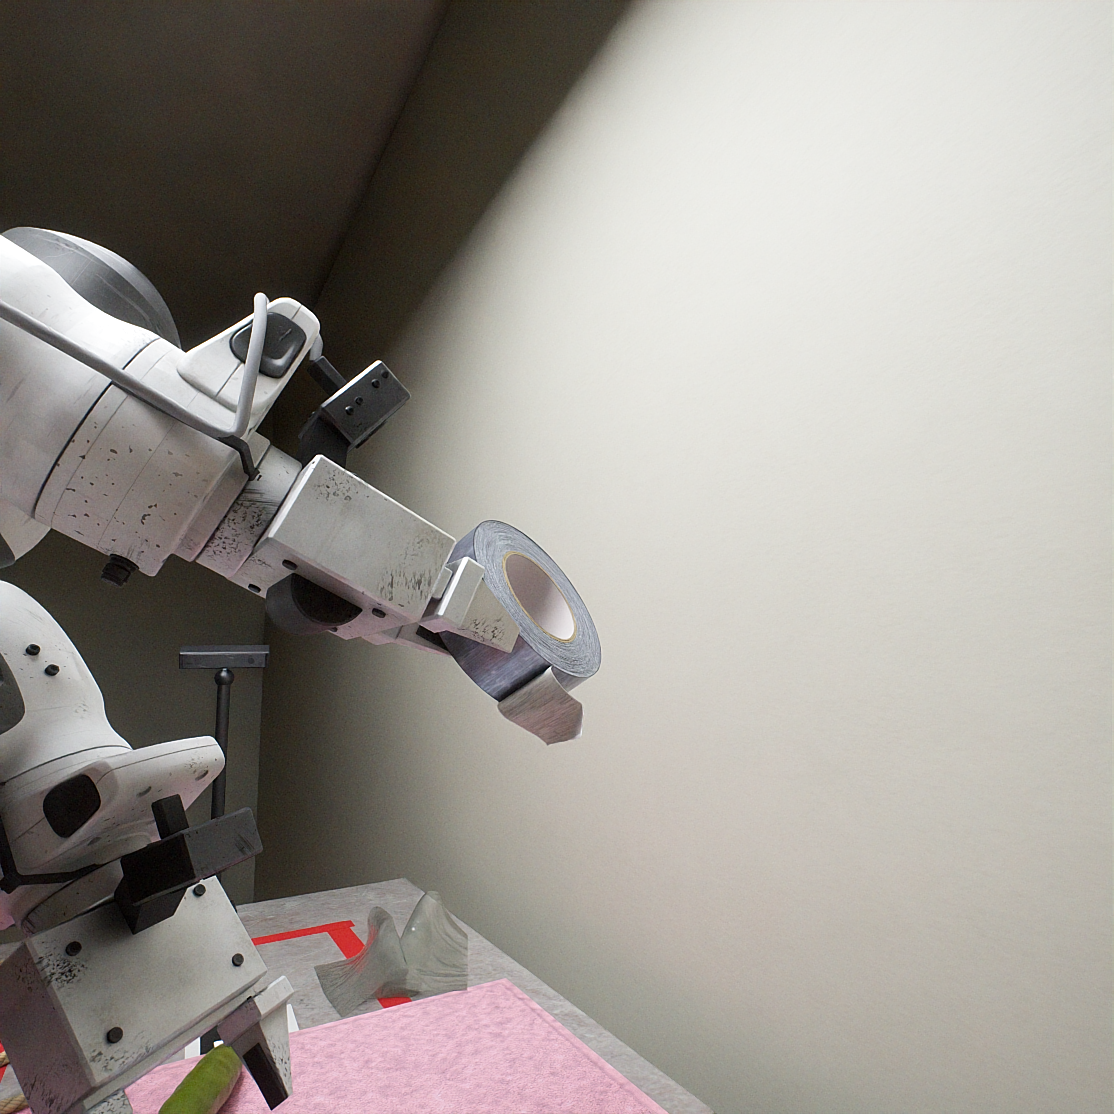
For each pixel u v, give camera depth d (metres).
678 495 0.731
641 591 0.777
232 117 1.738
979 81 0.481
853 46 0.573
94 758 0.361
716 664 0.668
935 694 0.482
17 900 0.332
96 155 1.848
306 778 2.245
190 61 1.580
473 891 1.108
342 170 1.927
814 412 0.585
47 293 0.254
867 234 0.551
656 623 0.750
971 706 0.461
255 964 0.373
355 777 1.744
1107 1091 0.385
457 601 0.308
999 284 0.461
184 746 0.352
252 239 2.211
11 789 0.335
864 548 0.537
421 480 1.444
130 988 0.321
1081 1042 0.397
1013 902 0.432
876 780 0.516
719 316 0.693
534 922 0.937
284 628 0.331
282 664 2.761
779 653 0.603
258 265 2.348
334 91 1.670
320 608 0.300
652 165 0.806
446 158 1.428
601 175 0.902
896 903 0.497
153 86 1.643
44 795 0.326
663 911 0.713
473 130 1.306
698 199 0.732
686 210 0.748
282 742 2.658
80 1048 0.292
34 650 0.375
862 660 0.532
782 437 0.614
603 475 0.856
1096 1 0.422
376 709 1.623
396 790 1.464
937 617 0.484
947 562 0.480
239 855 0.334
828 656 0.559
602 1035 0.651
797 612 0.588
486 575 0.365
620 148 0.867
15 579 2.798
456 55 1.413
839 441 0.562
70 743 0.359
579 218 0.945
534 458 1.016
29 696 0.361
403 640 0.375
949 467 0.483
